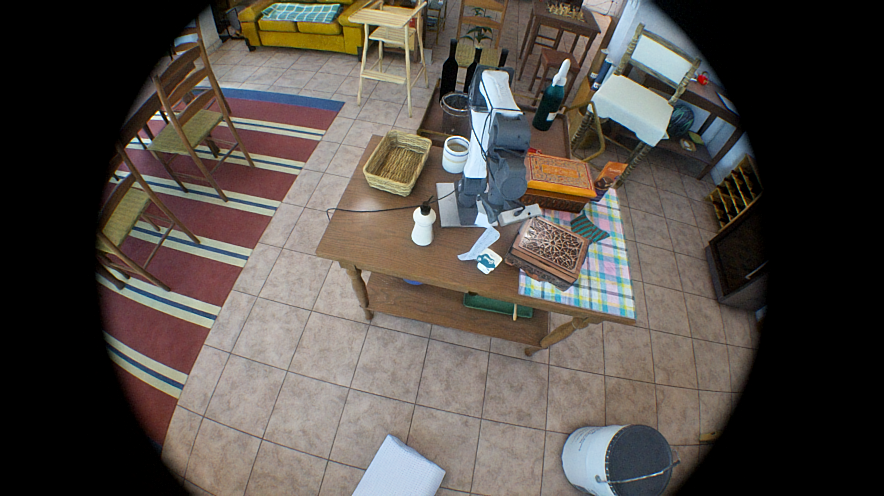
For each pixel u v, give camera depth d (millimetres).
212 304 1583
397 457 1228
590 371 1581
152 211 1857
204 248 1753
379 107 2596
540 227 912
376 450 1319
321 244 928
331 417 1372
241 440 1272
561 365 1588
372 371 1497
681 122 2329
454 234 989
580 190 978
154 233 1772
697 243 2131
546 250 874
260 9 2702
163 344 1438
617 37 2297
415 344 1584
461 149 1133
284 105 2522
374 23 1845
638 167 2514
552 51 2566
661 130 1543
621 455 1029
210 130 1665
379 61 2667
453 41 1205
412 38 2892
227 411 1328
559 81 1216
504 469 1316
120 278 1588
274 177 2084
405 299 1474
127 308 1503
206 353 1452
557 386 1530
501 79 664
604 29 4358
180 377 1369
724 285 1777
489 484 1280
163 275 1635
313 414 1370
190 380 1374
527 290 905
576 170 1024
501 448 1363
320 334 1567
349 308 1653
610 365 1605
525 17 4139
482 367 1552
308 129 2372
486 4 2168
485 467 1316
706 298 1882
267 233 1851
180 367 1394
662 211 2263
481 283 906
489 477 1295
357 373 1486
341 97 2638
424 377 1504
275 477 1213
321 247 922
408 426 1384
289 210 1954
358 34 2736
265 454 1257
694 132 2588
